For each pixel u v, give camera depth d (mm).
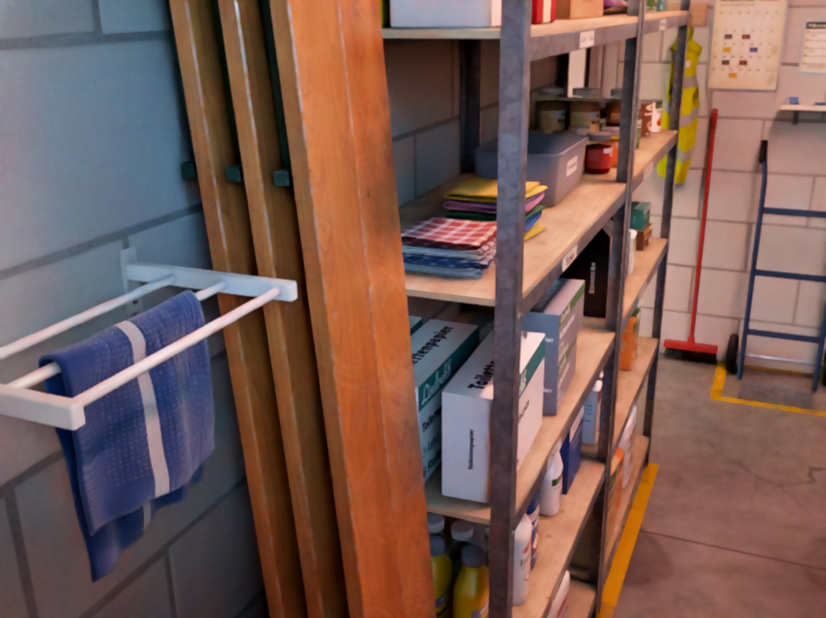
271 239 1131
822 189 4051
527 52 1215
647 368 3098
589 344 2229
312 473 1259
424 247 1472
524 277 1450
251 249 1222
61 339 1076
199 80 1099
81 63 1052
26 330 1023
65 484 1115
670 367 4446
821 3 3815
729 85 4060
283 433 1224
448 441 1514
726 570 2863
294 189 1085
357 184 1189
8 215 979
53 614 1124
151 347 959
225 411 1436
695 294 4373
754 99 4044
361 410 1227
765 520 3134
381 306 1272
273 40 1069
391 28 1340
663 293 3250
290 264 1177
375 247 1245
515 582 1852
